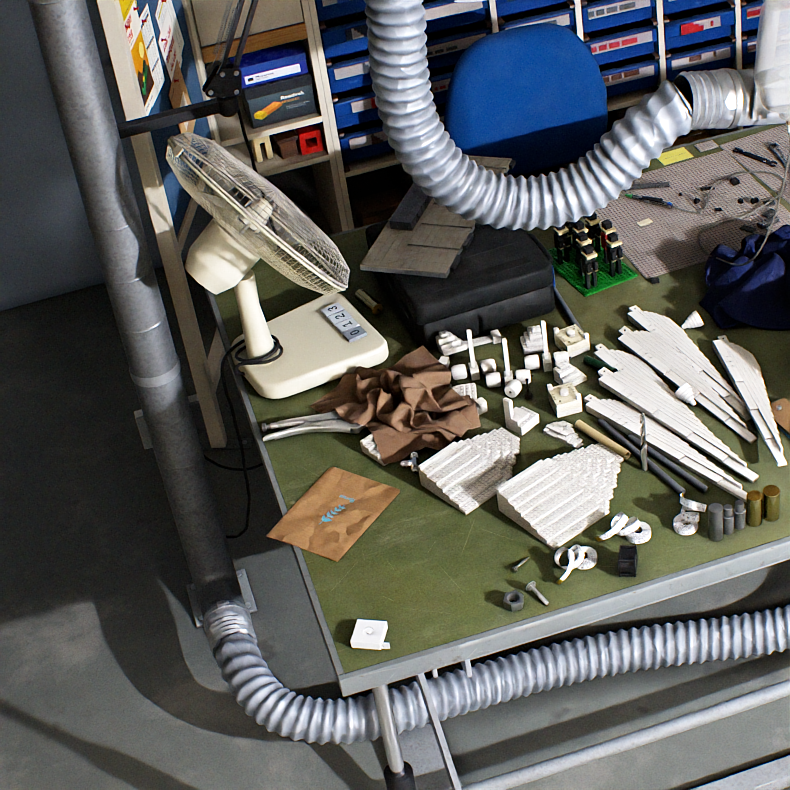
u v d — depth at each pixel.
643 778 3.265
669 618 3.611
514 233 3.277
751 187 3.507
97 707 3.616
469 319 3.170
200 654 3.711
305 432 3.022
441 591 2.653
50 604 3.906
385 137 4.554
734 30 4.675
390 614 2.627
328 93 4.425
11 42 4.500
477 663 3.430
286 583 3.864
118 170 2.968
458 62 4.051
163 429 3.324
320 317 3.249
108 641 3.781
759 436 2.853
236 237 2.844
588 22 4.546
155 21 3.855
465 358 3.149
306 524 2.825
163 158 3.881
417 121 2.674
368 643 2.562
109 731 3.553
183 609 3.837
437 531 2.770
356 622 2.601
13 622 3.871
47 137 4.702
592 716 3.416
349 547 2.764
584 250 3.225
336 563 2.739
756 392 2.918
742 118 2.750
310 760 3.419
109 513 4.152
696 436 2.849
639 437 2.879
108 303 4.940
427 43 4.431
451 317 3.153
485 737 3.409
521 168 4.252
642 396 2.948
